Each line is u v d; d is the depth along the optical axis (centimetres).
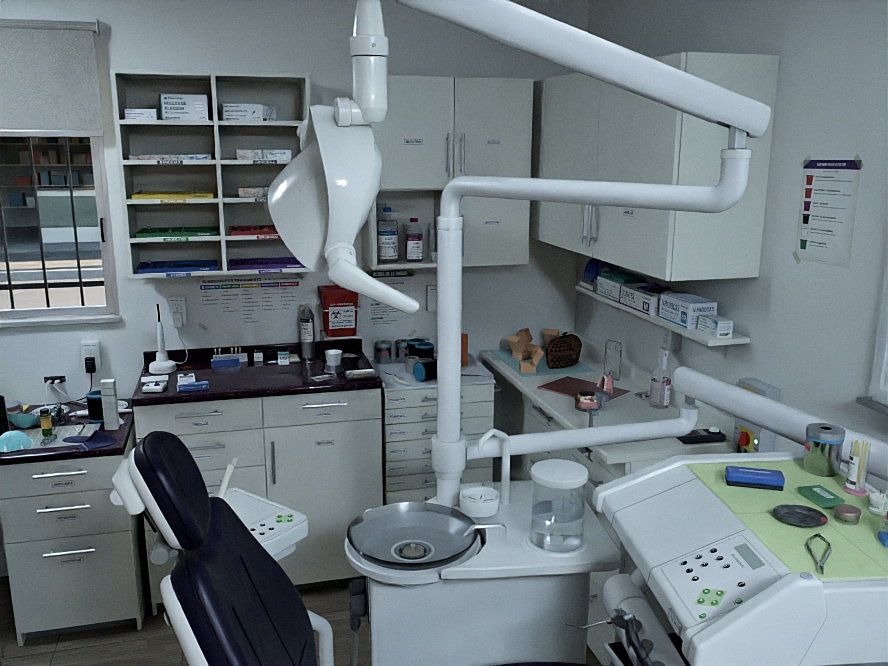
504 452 203.9
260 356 338.9
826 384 221.9
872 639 124.3
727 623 119.1
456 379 198.8
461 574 176.1
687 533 147.7
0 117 299.2
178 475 138.3
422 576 176.7
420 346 340.9
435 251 354.8
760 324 248.3
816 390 225.9
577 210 297.8
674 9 285.0
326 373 321.3
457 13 116.4
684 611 128.8
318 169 119.8
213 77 292.8
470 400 329.2
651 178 244.5
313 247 119.7
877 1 197.2
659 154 239.2
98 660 286.6
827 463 163.3
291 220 120.7
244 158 304.8
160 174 321.3
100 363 329.9
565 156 305.5
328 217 118.2
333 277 113.5
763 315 246.7
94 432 287.8
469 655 198.0
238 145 326.3
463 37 340.0
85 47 301.0
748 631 118.5
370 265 330.2
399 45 334.1
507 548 184.7
